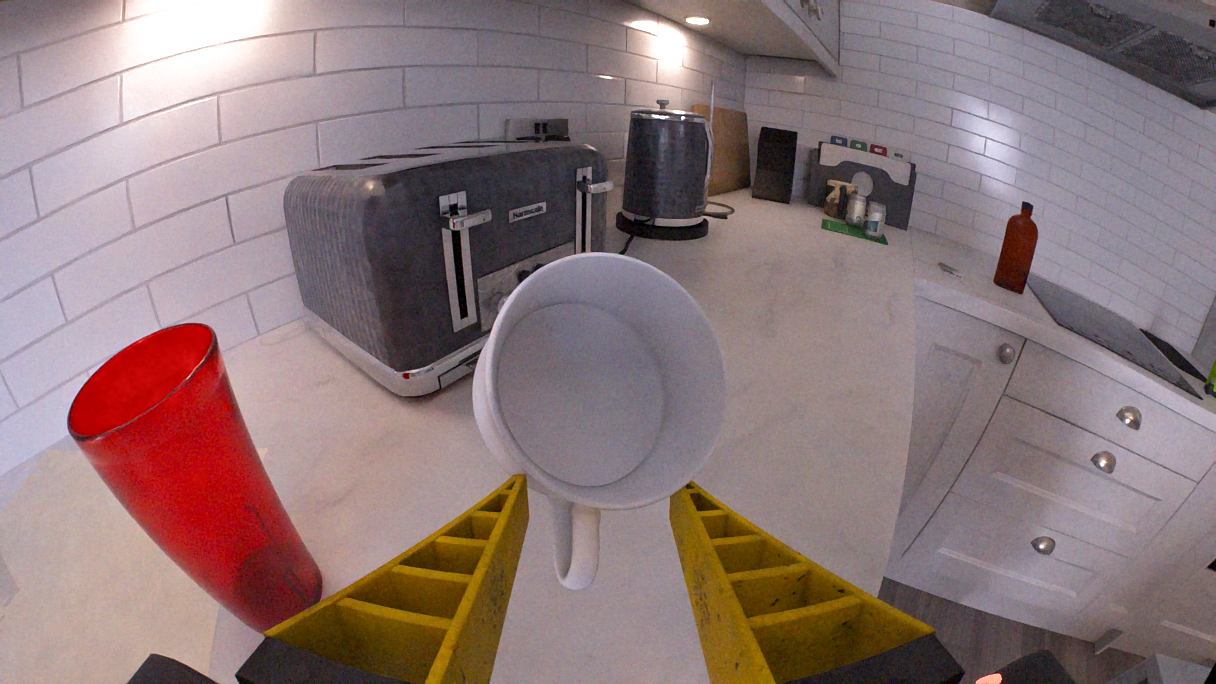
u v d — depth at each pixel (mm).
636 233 785
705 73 1090
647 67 880
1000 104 769
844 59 1061
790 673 65
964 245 1026
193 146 294
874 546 215
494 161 342
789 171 1212
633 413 182
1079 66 488
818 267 686
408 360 323
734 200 1181
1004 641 625
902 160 1019
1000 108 775
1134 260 547
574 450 173
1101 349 434
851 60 1048
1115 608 353
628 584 210
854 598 64
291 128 390
